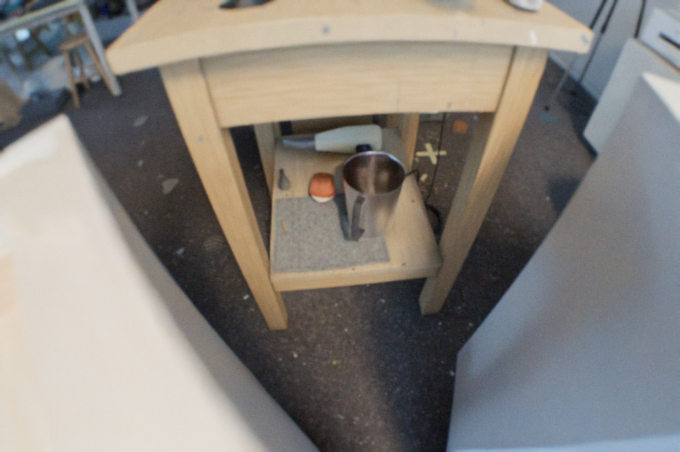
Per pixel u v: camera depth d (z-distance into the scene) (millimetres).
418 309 1069
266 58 402
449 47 407
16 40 2418
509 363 520
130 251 181
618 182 302
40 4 1409
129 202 1398
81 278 175
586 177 374
